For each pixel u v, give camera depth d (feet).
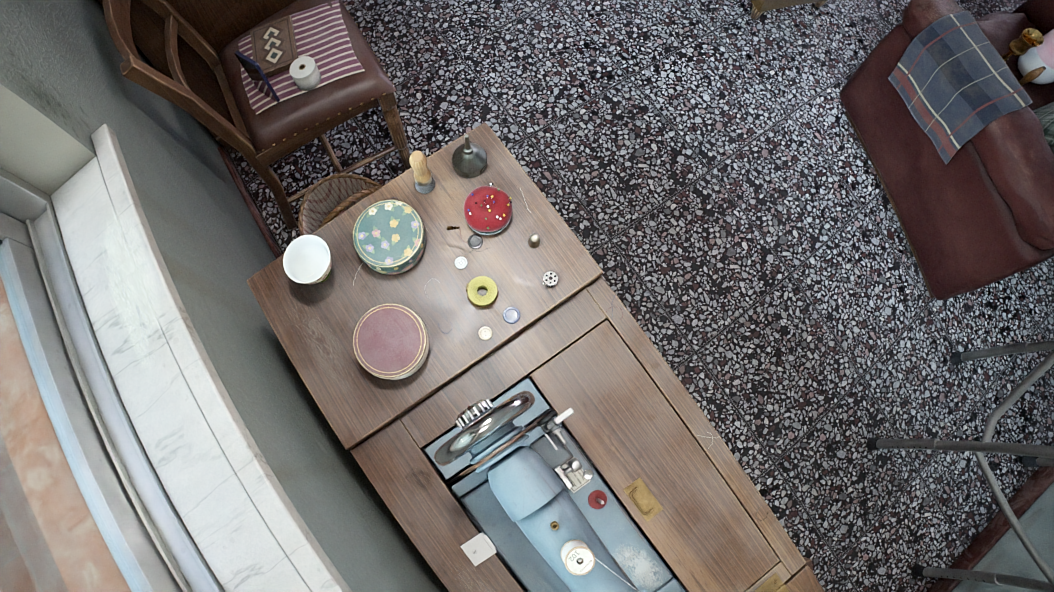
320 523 2.248
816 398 5.241
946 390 5.240
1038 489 4.775
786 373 5.301
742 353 5.347
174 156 3.563
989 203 4.134
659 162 5.797
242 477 1.801
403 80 6.010
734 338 5.381
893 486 5.012
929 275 5.216
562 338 2.854
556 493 2.059
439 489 2.682
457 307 2.819
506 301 2.827
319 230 2.908
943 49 4.010
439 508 2.660
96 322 1.919
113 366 1.880
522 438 2.126
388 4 6.272
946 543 4.844
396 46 6.120
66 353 1.862
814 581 2.553
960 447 3.735
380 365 2.603
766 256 5.574
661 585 2.553
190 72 4.552
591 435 2.745
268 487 1.796
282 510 1.779
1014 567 4.261
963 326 5.409
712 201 5.704
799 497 5.016
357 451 2.719
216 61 4.419
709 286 5.498
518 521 2.122
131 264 1.972
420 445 2.730
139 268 1.970
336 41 4.330
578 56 6.092
